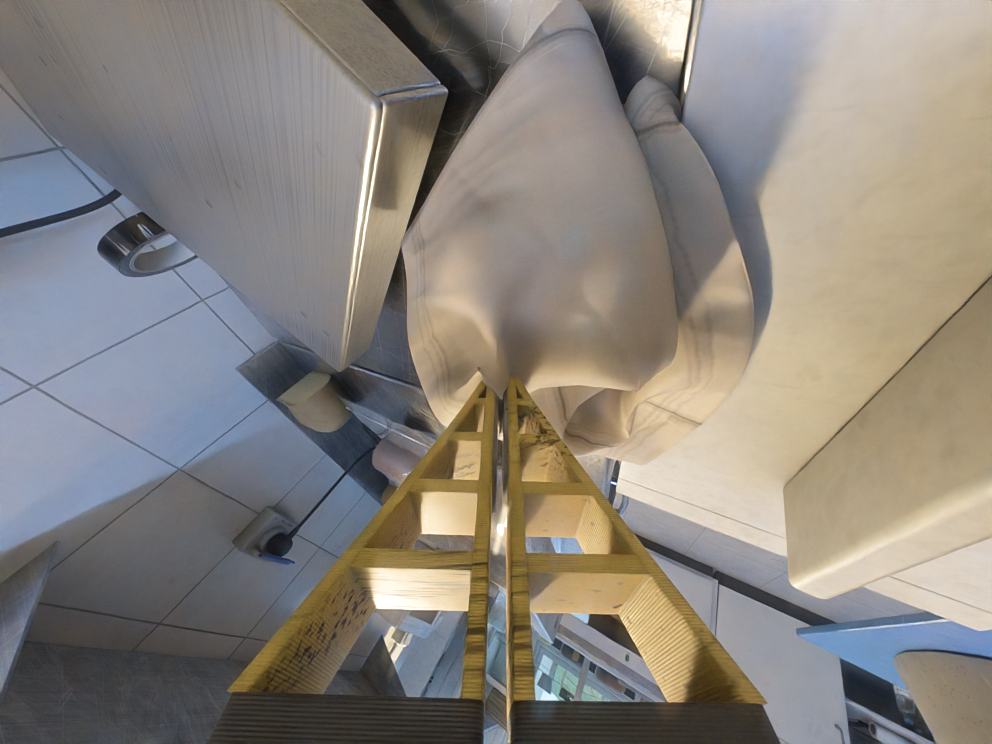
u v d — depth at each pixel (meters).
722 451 0.146
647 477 0.191
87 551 0.423
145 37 0.119
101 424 0.409
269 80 0.105
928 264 0.073
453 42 0.130
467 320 0.100
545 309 0.090
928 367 0.078
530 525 0.066
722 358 0.103
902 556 0.080
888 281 0.078
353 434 0.755
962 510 0.064
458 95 0.143
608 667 1.834
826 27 0.059
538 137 0.082
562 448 0.070
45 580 0.358
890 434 0.085
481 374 0.092
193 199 0.193
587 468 0.319
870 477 0.089
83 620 0.433
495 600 0.542
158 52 0.122
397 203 0.145
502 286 0.085
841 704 1.581
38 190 0.332
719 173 0.080
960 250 0.069
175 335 0.454
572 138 0.079
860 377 0.096
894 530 0.077
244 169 0.146
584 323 0.084
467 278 0.093
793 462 0.130
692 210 0.085
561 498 0.060
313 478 0.704
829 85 0.063
